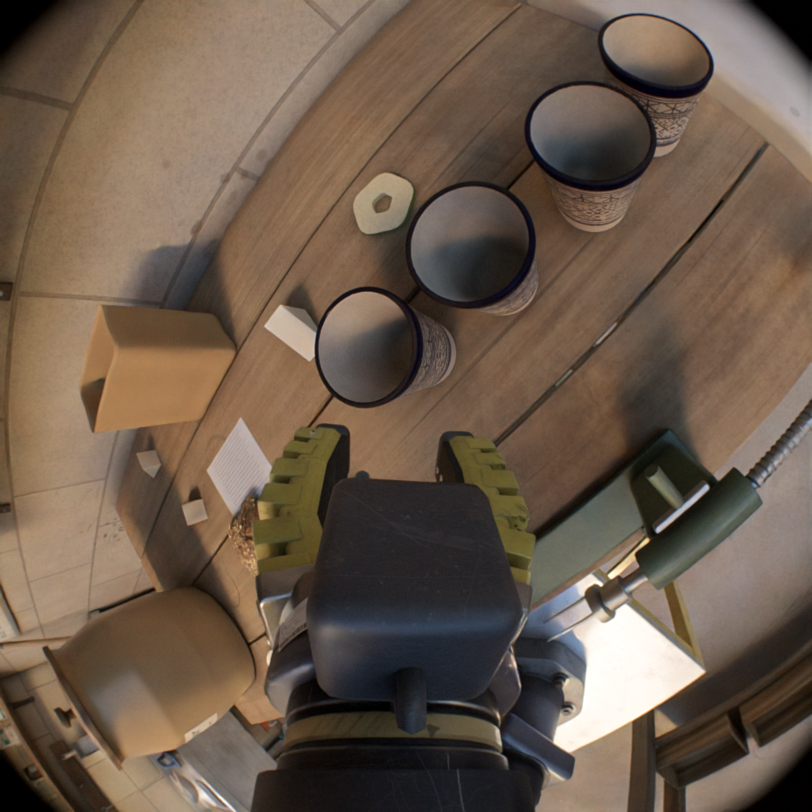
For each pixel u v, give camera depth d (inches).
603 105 6.86
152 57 8.34
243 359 18.03
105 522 29.51
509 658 2.21
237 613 20.80
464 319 12.85
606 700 15.76
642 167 6.21
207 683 16.50
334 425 5.60
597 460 11.17
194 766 32.98
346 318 10.82
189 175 14.18
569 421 11.51
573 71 9.77
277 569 3.00
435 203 8.65
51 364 15.23
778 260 7.63
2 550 19.13
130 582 43.93
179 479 22.04
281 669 2.01
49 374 15.49
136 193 12.85
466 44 11.39
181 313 16.69
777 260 7.65
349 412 15.31
